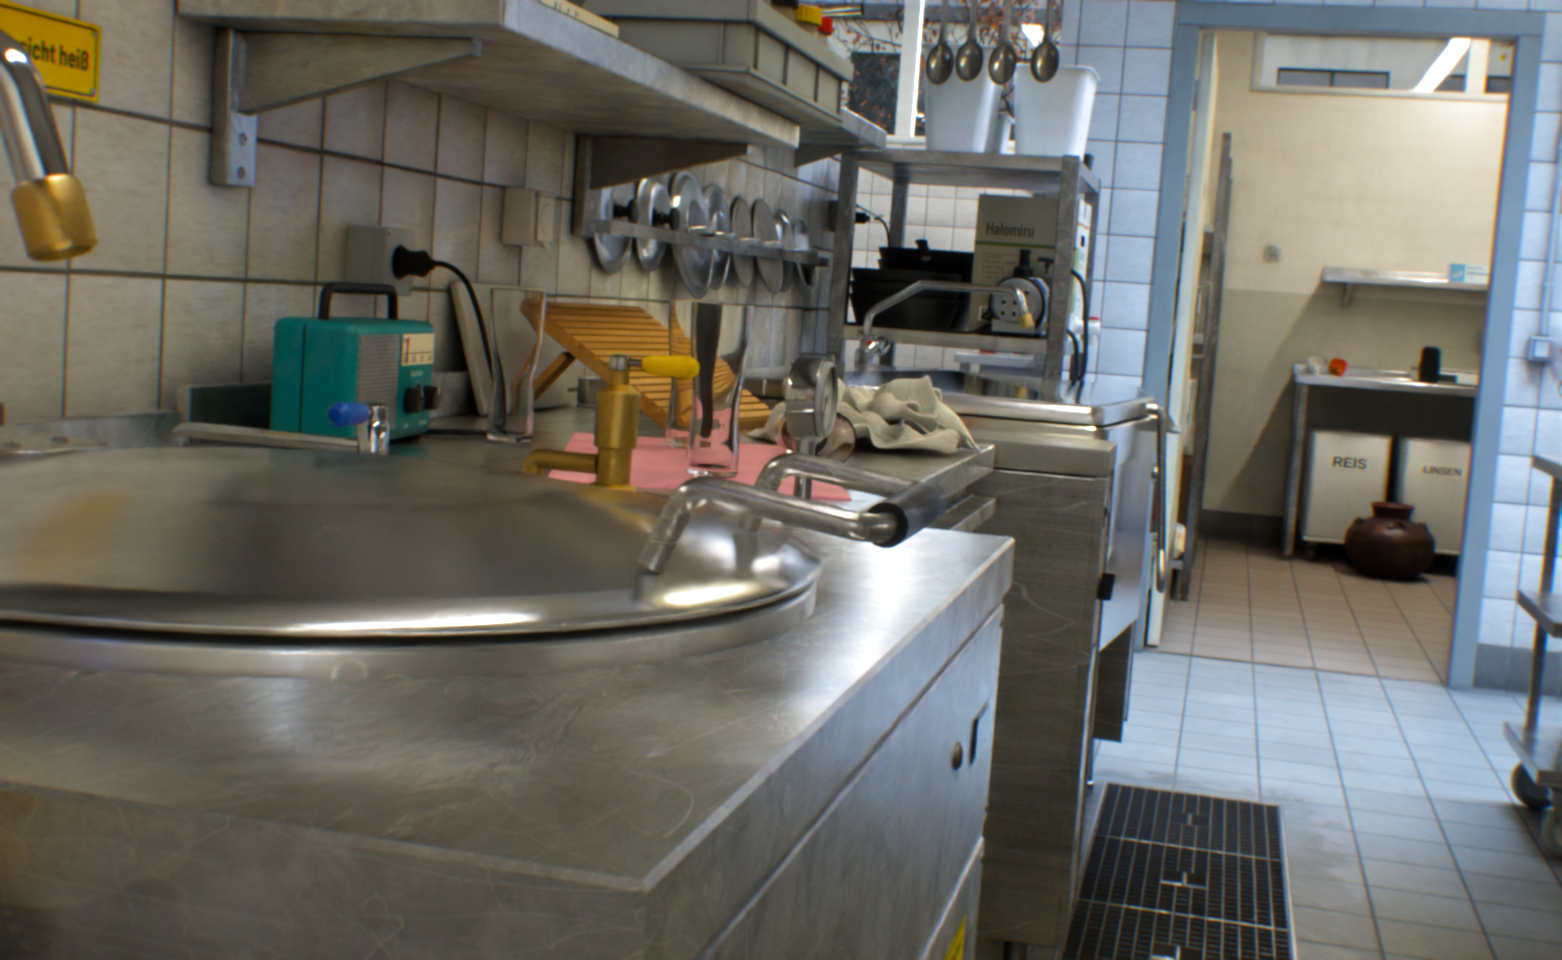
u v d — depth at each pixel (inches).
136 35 67.36
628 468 61.03
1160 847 149.00
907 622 42.87
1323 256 356.64
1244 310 361.11
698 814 25.91
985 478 103.75
